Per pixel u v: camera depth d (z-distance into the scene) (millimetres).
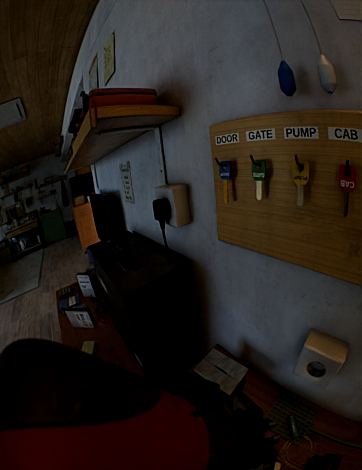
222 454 72
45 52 756
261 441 103
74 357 69
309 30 115
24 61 689
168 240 559
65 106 1971
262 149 239
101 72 661
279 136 212
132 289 390
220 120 296
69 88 1517
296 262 243
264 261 310
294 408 261
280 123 203
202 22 230
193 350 542
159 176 502
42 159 4363
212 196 369
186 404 97
